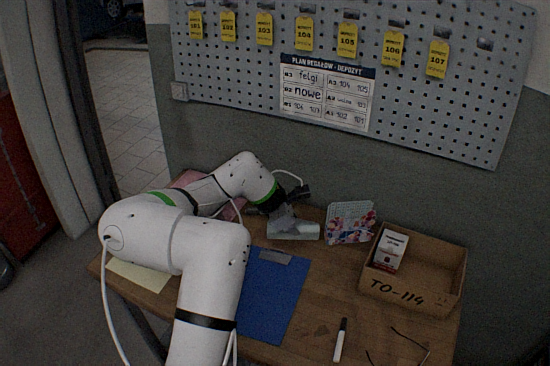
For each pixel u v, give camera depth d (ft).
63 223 7.175
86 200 7.486
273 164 4.218
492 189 3.154
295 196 3.581
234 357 1.750
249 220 4.069
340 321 3.019
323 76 3.232
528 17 2.045
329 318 3.049
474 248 3.645
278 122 3.844
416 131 3.216
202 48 3.592
